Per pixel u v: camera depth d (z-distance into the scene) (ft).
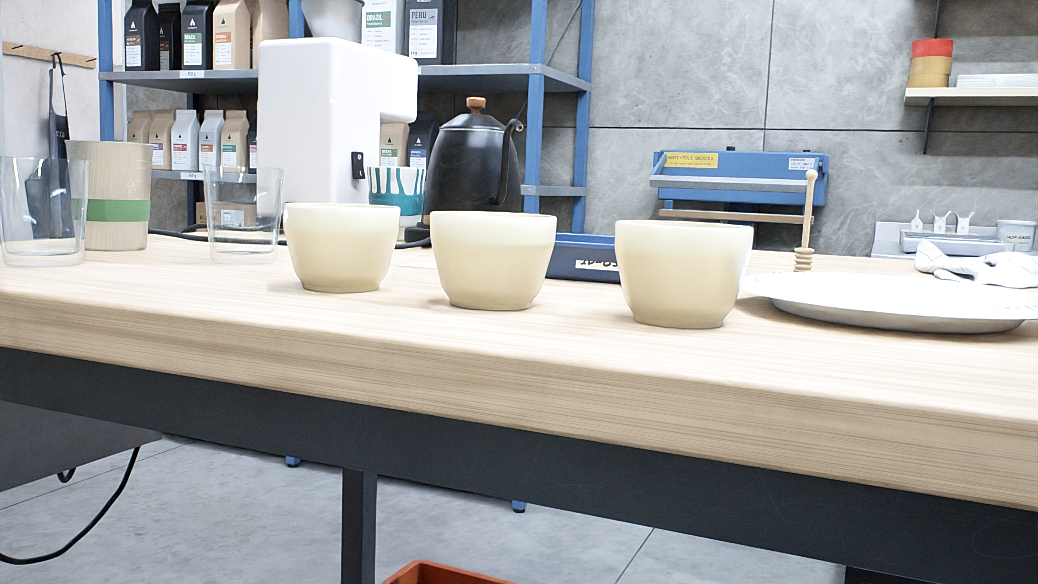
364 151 3.975
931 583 7.015
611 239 2.781
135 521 8.234
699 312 1.671
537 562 7.686
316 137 3.807
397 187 3.730
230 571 7.280
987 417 1.131
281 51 3.851
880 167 8.663
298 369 1.565
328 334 1.533
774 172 8.428
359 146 3.938
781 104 8.980
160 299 1.806
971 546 1.317
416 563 4.460
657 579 7.444
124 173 2.767
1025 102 7.855
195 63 10.174
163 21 10.864
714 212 8.576
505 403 1.406
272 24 9.982
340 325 1.576
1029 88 7.383
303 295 1.950
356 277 2.003
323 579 7.201
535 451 1.593
